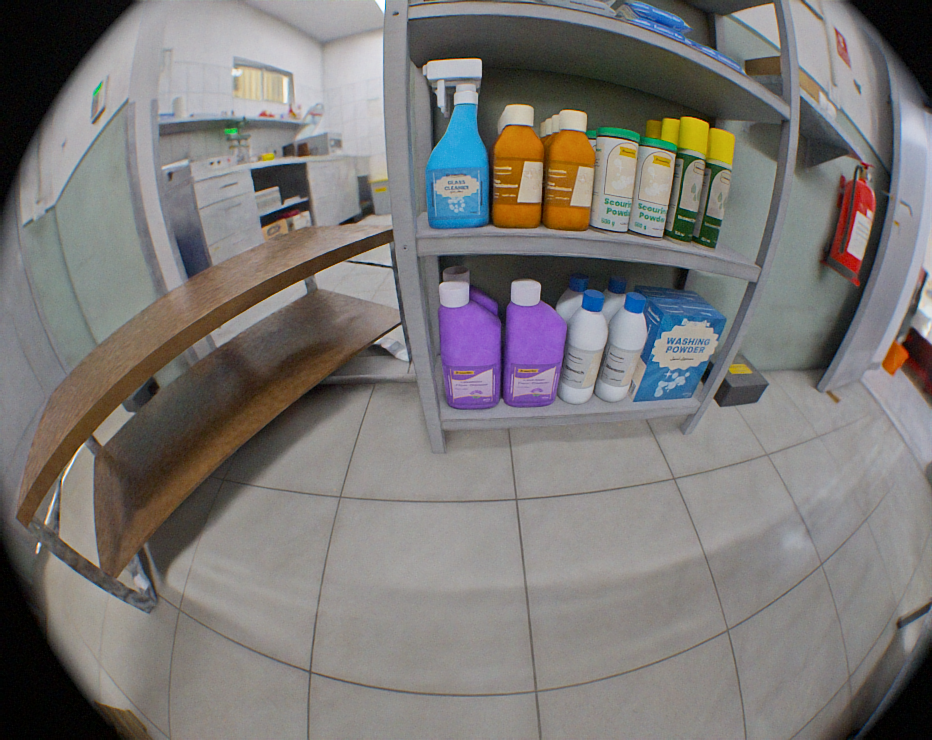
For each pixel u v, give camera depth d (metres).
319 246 0.623
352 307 0.964
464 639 0.385
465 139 0.332
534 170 0.359
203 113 0.836
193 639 0.236
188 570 0.359
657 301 0.563
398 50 0.211
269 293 0.479
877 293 0.485
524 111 0.302
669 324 0.535
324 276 1.721
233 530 0.479
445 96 0.328
